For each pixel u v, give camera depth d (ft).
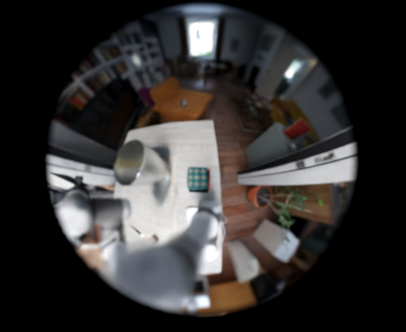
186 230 0.360
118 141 2.330
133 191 1.293
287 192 2.056
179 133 1.729
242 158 4.193
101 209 0.231
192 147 1.612
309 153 0.659
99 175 1.106
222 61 6.715
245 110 5.585
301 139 1.709
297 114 3.420
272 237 1.754
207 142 1.650
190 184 1.342
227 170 3.982
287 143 1.602
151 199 1.266
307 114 2.729
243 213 3.240
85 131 0.898
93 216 0.165
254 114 4.874
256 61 4.682
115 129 2.094
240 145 4.460
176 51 5.285
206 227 0.433
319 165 0.484
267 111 4.040
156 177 0.988
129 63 1.844
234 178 3.845
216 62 6.770
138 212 1.155
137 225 1.053
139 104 3.217
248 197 3.134
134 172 1.056
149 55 2.883
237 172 3.899
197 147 1.612
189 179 1.372
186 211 1.222
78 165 0.574
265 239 1.934
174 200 1.281
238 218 3.168
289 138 1.672
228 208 3.365
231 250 2.127
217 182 1.392
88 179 0.786
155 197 1.284
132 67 2.177
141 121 3.155
